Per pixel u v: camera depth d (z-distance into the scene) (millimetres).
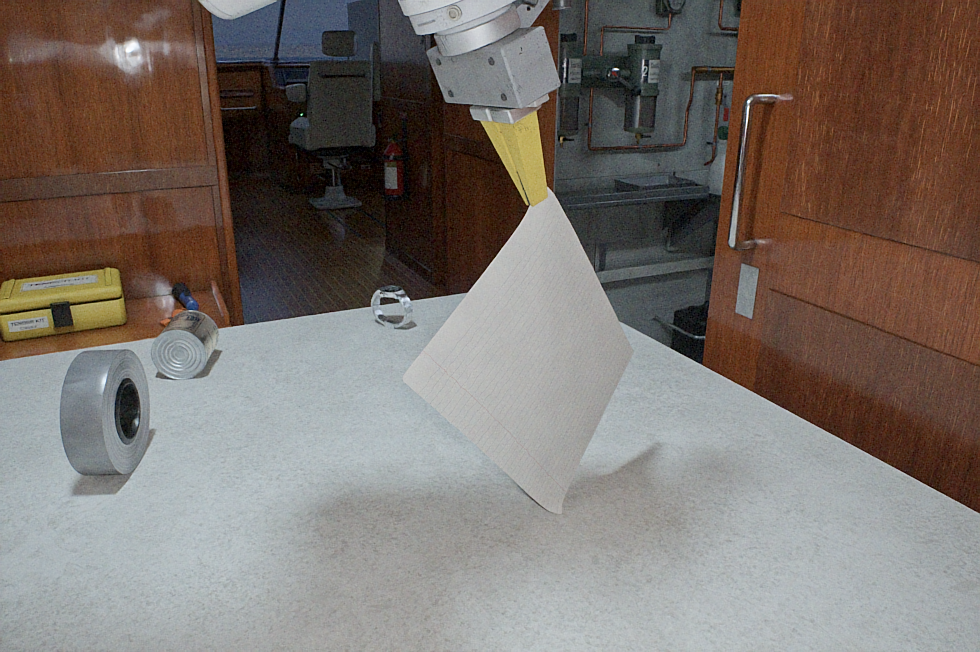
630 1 2342
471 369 650
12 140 1419
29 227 1481
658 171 2607
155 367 1128
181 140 1560
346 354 1184
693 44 2502
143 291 1623
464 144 2152
